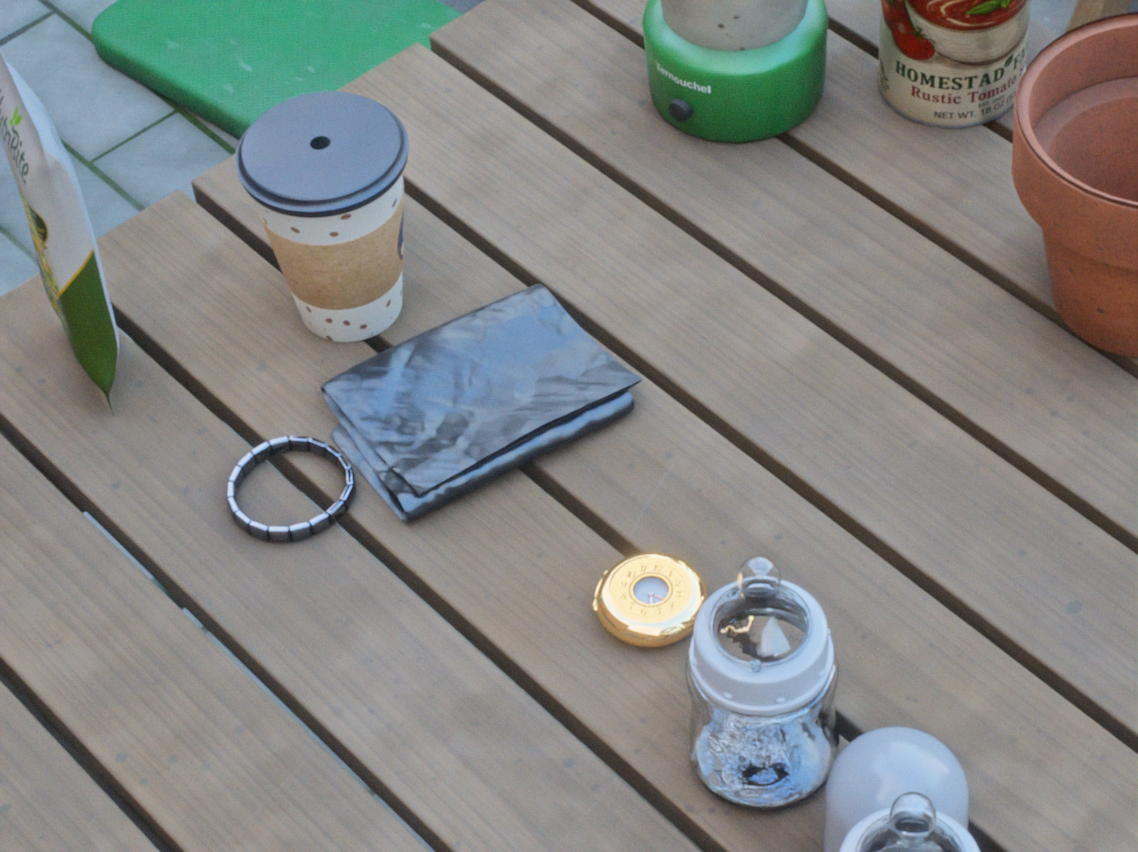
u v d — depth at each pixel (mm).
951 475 1210
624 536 1200
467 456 1215
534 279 1321
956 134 1367
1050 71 1223
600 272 1317
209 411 1272
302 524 1206
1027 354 1258
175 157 2499
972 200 1333
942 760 1036
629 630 1149
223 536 1217
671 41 1348
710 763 1082
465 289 1315
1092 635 1143
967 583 1167
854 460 1221
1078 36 1227
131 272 1341
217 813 1113
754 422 1241
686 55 1342
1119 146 1266
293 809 1111
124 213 2451
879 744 1038
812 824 1088
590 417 1233
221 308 1319
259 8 2586
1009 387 1245
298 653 1168
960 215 1326
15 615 1194
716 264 1315
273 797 1116
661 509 1209
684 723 1127
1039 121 1238
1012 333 1268
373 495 1227
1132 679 1126
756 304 1294
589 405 1232
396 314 1302
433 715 1140
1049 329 1268
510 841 1093
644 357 1275
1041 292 1286
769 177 1355
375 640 1170
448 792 1112
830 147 1367
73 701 1158
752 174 1357
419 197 1375
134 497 1237
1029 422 1229
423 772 1120
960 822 1037
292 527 1206
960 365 1257
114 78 2587
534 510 1214
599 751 1135
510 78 1423
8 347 1311
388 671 1157
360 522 1217
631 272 1315
